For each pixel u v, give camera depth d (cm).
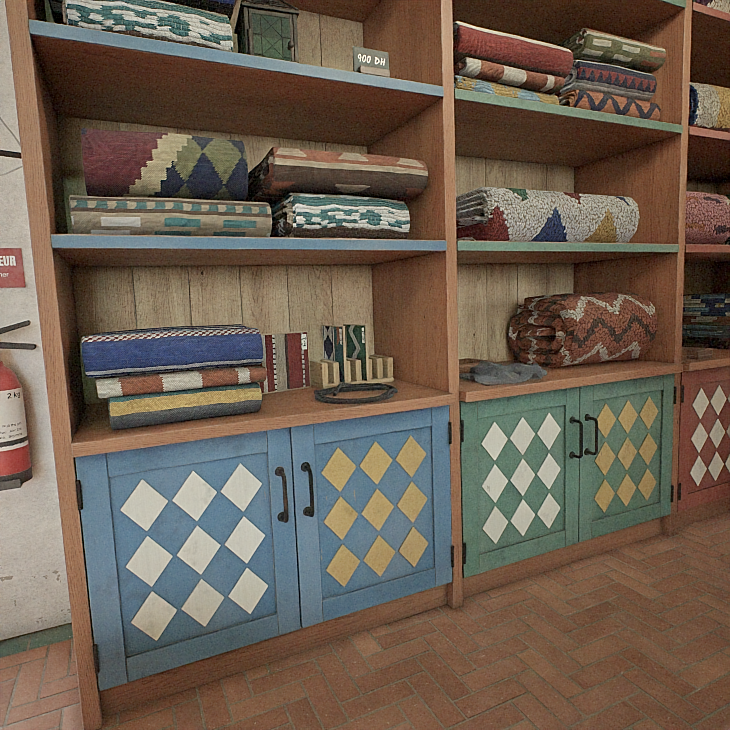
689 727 104.8
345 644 134.3
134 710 114.8
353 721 109.6
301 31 159.4
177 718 112.2
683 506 187.4
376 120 146.9
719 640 130.3
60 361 101.3
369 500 133.4
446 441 141.2
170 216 111.4
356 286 174.4
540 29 175.6
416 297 151.6
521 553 156.3
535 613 144.4
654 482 180.2
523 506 155.6
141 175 110.4
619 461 172.2
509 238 152.0
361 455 131.5
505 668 123.3
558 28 175.4
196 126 146.1
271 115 139.9
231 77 115.7
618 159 192.1
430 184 140.3
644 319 177.4
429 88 129.6
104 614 108.4
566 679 119.1
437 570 143.6
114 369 110.1
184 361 115.1
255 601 122.6
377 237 136.3
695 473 189.6
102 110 131.8
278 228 136.4
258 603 123.3
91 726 109.4
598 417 165.9
